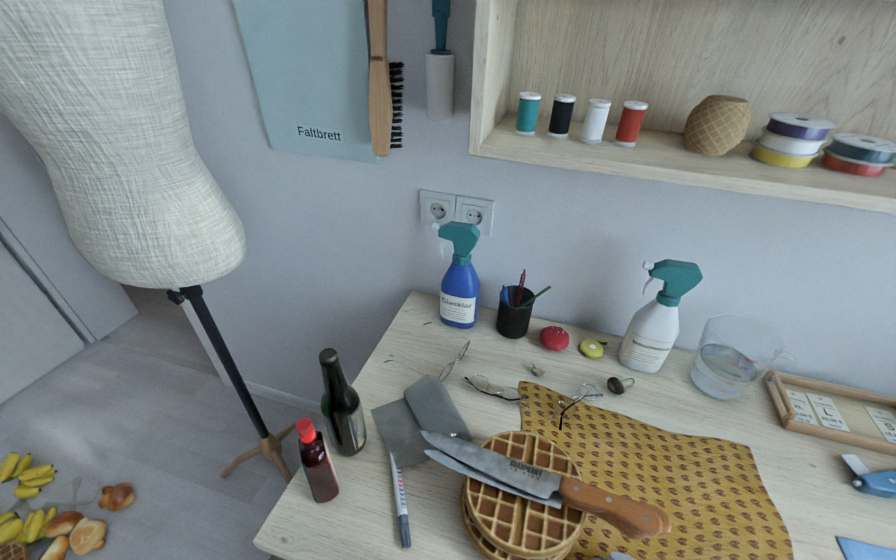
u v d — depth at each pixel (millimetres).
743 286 767
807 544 572
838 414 745
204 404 1615
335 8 670
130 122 586
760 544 570
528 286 920
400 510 576
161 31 573
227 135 915
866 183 483
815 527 591
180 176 671
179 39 806
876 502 624
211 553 1199
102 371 1730
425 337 882
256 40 743
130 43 535
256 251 1131
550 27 602
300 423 505
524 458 583
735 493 627
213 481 1370
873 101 544
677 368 835
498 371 811
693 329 859
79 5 485
